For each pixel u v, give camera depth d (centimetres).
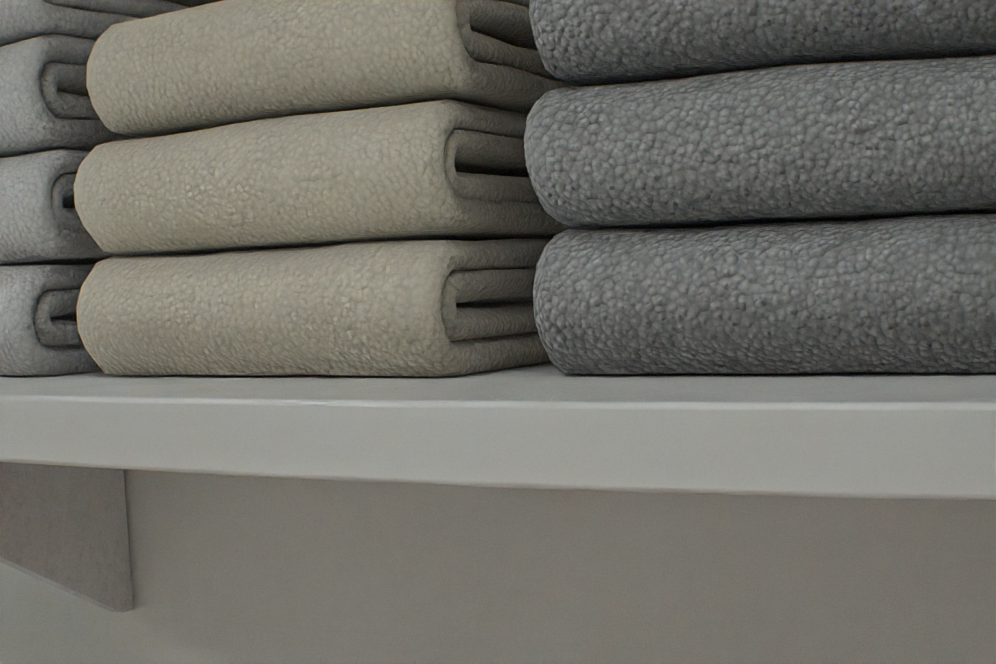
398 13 45.6
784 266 40.4
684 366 42.9
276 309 48.0
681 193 42.0
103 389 46.8
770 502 65.3
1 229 55.1
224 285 49.4
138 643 83.9
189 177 49.8
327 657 77.3
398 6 45.6
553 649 70.9
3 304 54.3
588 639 70.0
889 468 32.4
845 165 39.3
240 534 79.6
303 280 47.8
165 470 42.5
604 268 43.1
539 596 71.1
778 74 40.8
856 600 63.6
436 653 74.1
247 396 41.6
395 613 75.1
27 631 88.5
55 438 44.5
